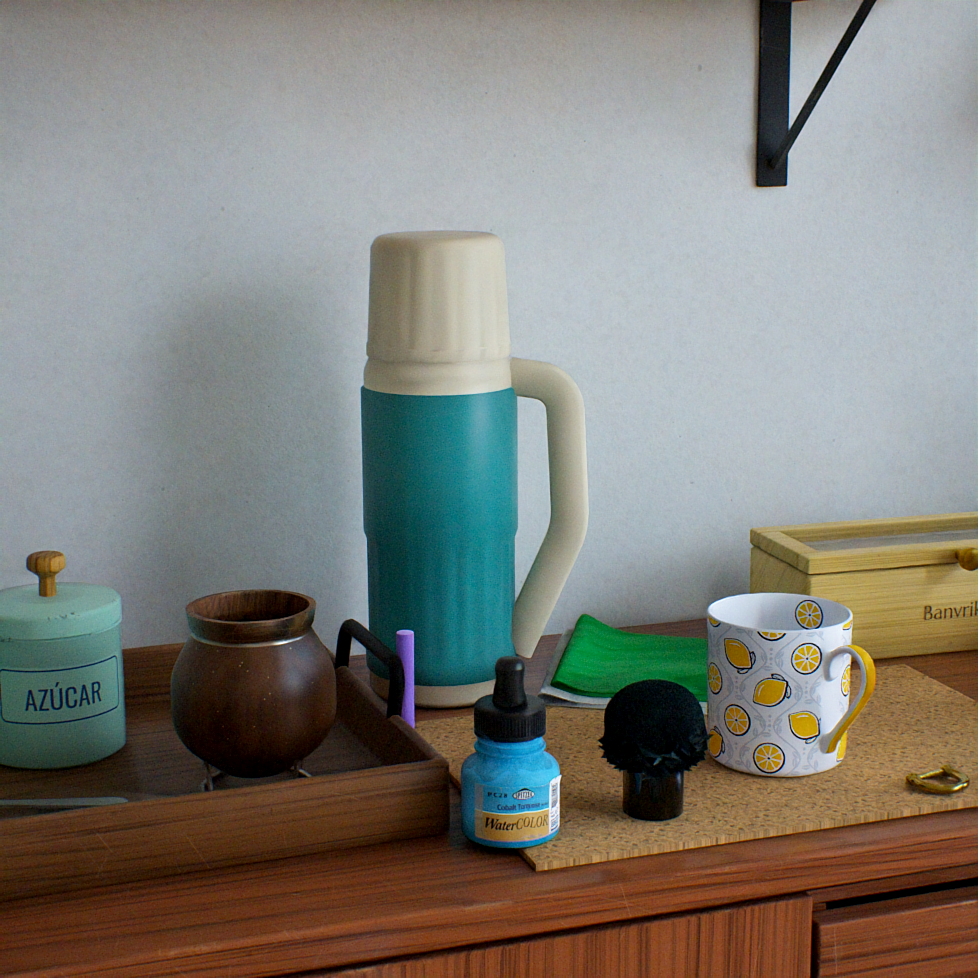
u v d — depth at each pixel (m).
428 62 1.244
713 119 1.319
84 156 1.181
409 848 0.949
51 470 1.211
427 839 0.961
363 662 1.267
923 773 1.022
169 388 1.226
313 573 1.283
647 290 1.327
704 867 0.925
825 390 1.389
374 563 1.173
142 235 1.202
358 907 0.880
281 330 1.244
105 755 1.059
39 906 0.883
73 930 0.857
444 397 1.125
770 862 0.935
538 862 0.920
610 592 1.361
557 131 1.282
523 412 1.312
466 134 1.261
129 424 1.222
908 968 0.978
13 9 1.151
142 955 0.835
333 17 1.217
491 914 0.886
